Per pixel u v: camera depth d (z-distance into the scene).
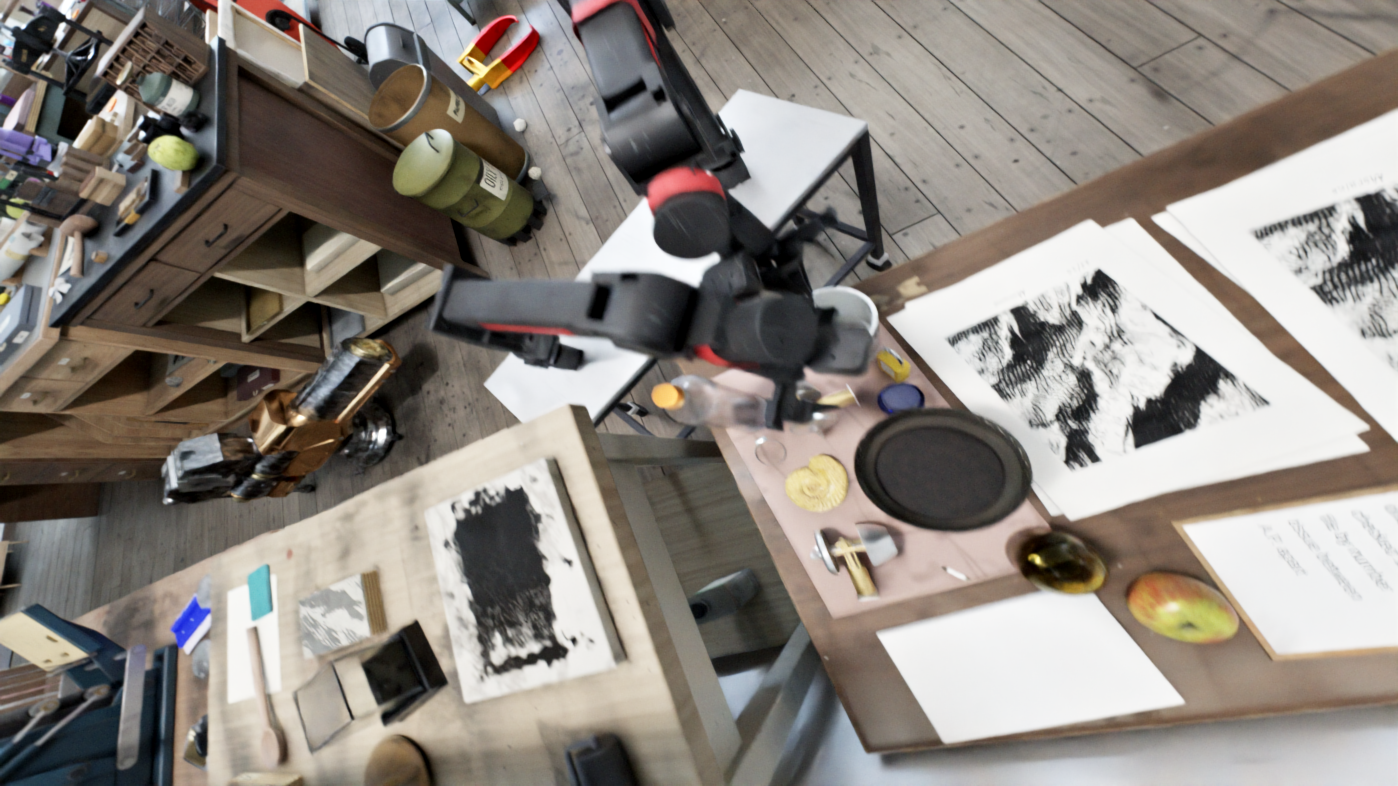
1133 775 0.441
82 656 0.951
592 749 0.431
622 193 1.782
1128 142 1.110
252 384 2.385
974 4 1.348
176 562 2.636
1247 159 0.529
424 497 0.641
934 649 0.546
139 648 0.962
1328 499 0.445
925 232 1.266
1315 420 0.460
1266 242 0.504
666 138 0.345
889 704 0.561
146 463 2.703
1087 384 0.544
